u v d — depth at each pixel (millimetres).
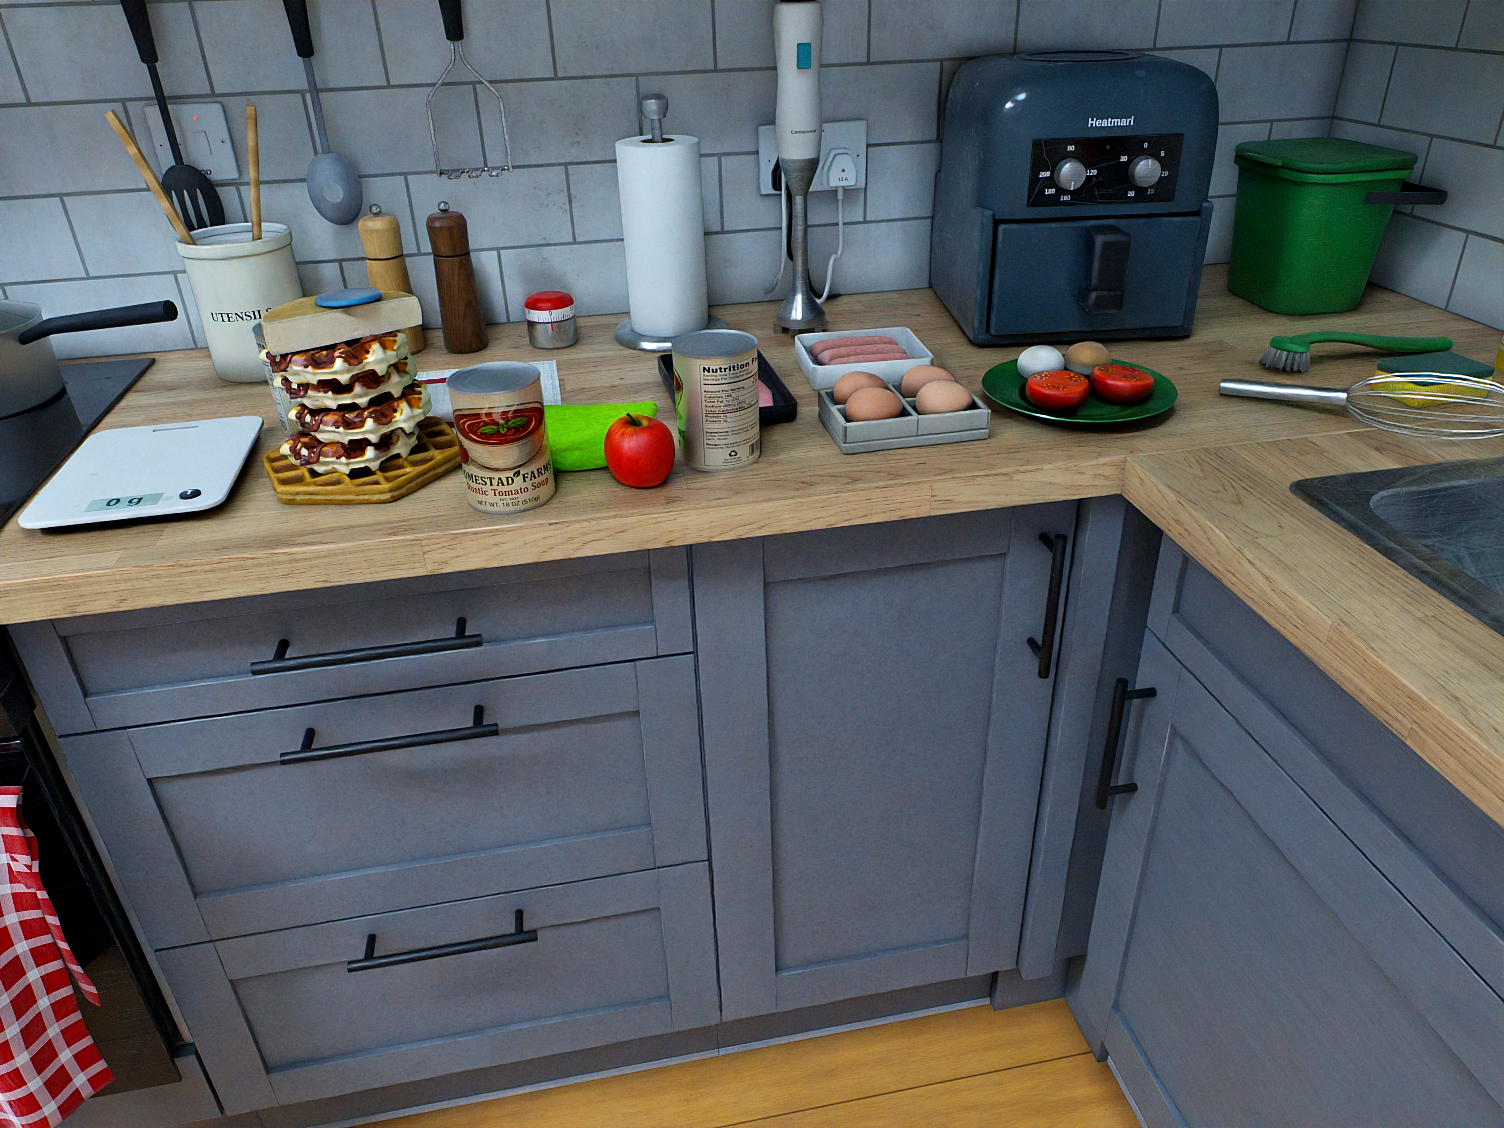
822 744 1171
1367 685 724
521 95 1311
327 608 977
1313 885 871
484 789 1112
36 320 1185
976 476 986
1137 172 1173
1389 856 780
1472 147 1302
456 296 1299
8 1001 963
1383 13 1412
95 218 1287
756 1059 1475
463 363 1301
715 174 1401
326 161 1241
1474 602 762
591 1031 1313
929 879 1309
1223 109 1490
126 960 1072
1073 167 1166
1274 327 1333
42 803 962
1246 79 1475
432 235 1268
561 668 1049
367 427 955
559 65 1304
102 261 1311
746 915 1267
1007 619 1126
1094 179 1191
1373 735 792
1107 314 1259
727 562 1026
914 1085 1434
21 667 961
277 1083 1252
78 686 959
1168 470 978
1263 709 909
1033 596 1118
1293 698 880
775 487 970
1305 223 1307
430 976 1227
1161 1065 1185
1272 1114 982
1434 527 951
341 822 1097
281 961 1162
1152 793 1116
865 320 1408
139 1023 1110
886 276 1513
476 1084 1417
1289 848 896
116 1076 1140
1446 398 1092
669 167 1232
